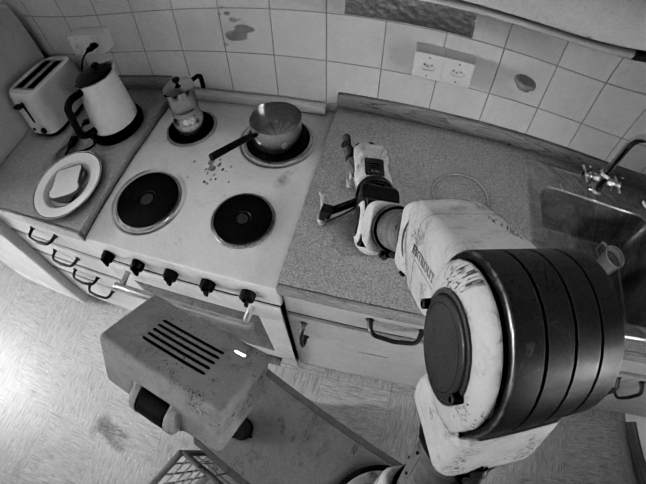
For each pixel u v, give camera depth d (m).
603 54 0.683
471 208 0.287
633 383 0.907
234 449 0.650
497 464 0.208
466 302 0.172
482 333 0.157
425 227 0.267
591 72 0.731
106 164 0.977
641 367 0.779
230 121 1.089
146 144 1.050
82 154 0.975
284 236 0.883
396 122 1.044
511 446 0.193
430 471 0.251
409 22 0.715
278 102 1.009
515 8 0.422
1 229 1.072
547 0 0.396
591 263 0.172
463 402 0.166
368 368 1.304
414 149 0.989
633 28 0.389
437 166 0.959
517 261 0.172
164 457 1.347
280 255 0.858
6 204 0.914
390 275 0.801
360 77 0.981
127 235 0.886
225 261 0.850
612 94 0.755
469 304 0.169
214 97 1.124
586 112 0.830
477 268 0.176
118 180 0.983
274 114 1.044
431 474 0.251
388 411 1.470
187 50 1.011
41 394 1.442
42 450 1.312
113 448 1.346
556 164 0.979
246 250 0.864
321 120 1.086
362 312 0.788
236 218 0.902
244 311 0.994
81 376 1.506
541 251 0.186
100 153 1.002
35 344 1.570
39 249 1.209
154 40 0.990
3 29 0.920
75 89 1.061
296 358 1.397
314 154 1.015
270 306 0.904
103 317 1.667
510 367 0.144
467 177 0.942
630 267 0.928
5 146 1.020
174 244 0.872
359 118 1.051
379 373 1.337
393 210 0.456
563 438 1.348
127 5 0.882
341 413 1.470
